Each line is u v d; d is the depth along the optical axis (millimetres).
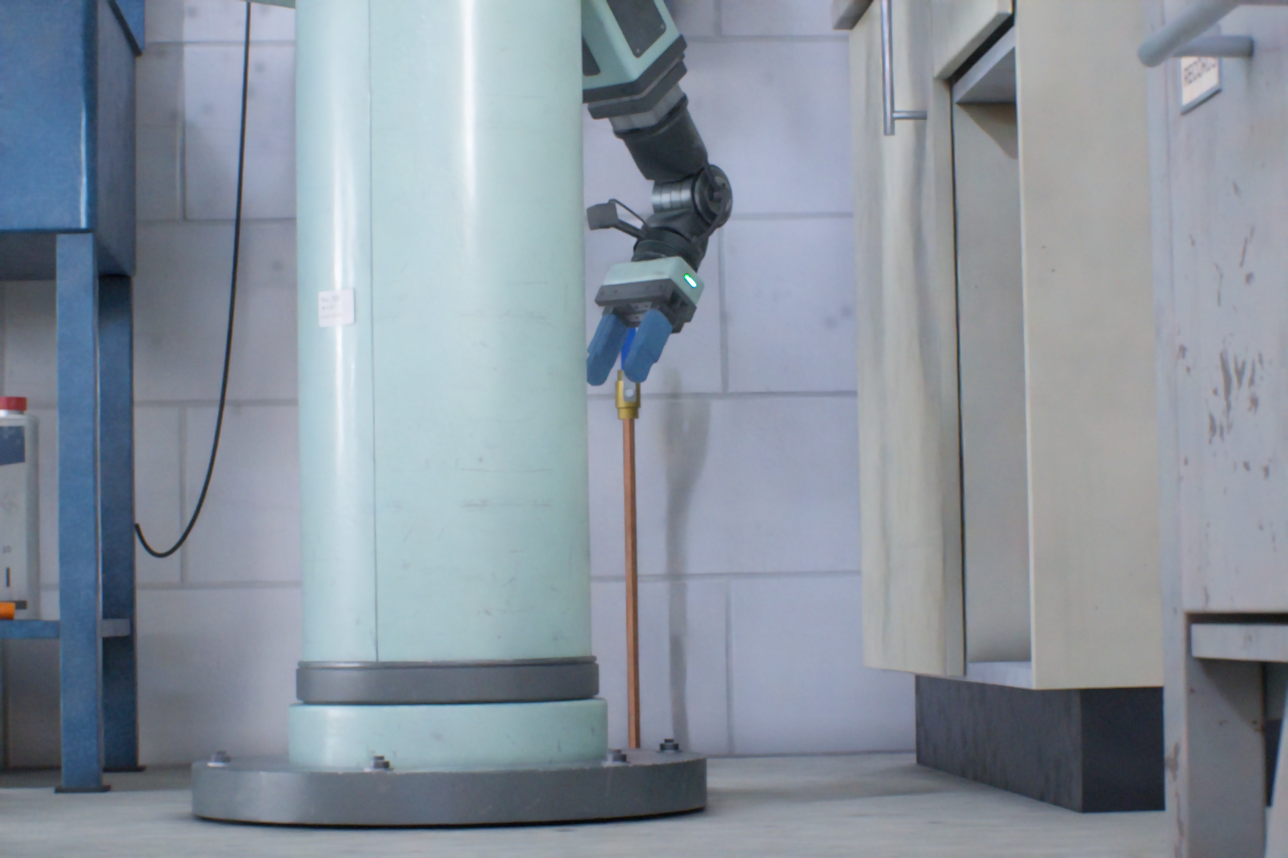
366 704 2953
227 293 4088
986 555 3228
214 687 4058
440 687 2929
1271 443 1332
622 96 3259
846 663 4112
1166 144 1515
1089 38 2901
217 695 4058
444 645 2938
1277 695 1506
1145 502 2880
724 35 4148
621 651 4094
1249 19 1354
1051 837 2586
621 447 4109
